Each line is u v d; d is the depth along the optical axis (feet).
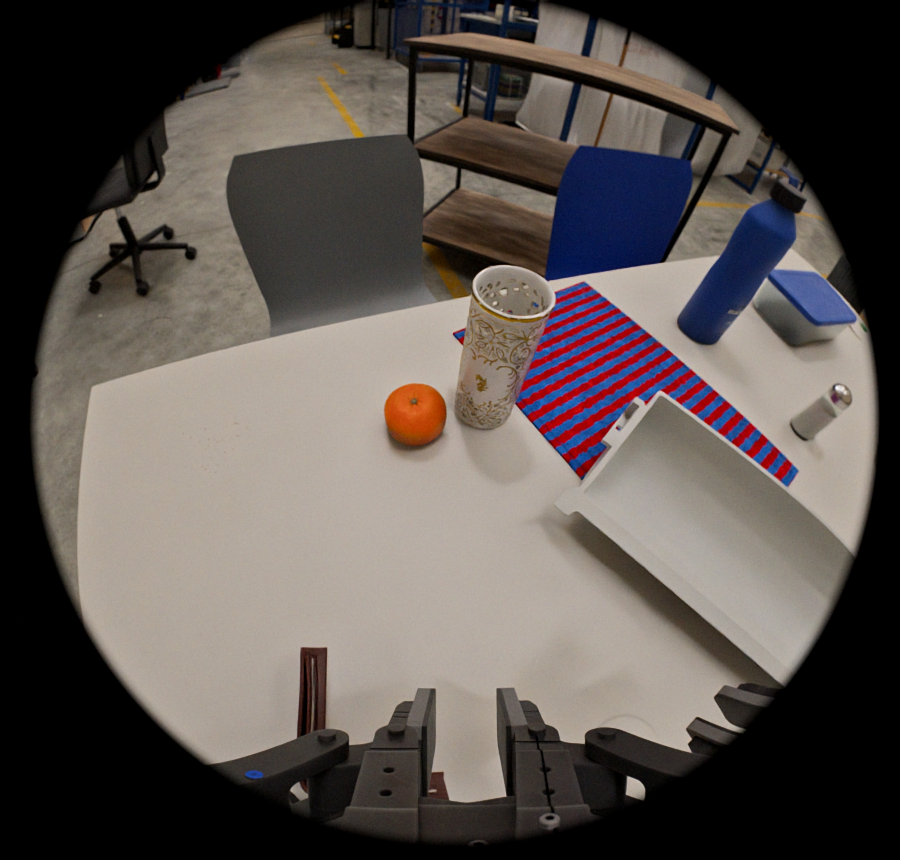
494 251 5.408
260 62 16.378
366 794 0.189
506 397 1.134
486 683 0.855
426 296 3.124
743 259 1.339
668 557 0.965
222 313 4.867
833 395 1.235
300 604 0.913
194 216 6.288
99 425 1.126
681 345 1.653
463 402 1.209
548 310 0.895
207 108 10.692
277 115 9.988
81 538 0.912
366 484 1.120
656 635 0.946
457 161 4.463
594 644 0.925
